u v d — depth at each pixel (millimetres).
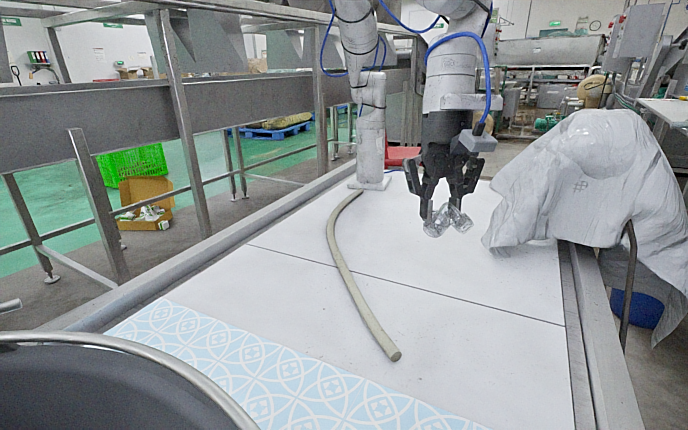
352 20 782
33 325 1631
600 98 4162
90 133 1243
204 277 672
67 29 10065
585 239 645
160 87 1425
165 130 1478
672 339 1454
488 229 794
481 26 490
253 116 1885
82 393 138
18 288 1913
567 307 566
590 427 382
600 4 12333
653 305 1452
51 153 1157
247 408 410
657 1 11591
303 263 710
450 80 488
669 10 11482
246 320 556
